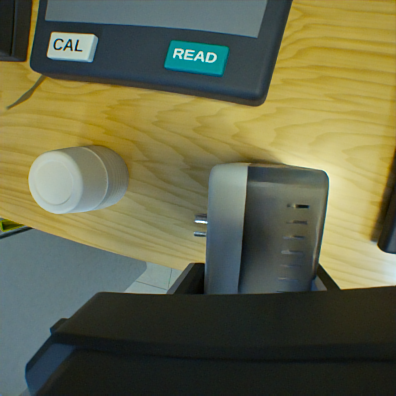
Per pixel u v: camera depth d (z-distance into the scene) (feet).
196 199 0.738
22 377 1.712
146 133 0.736
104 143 0.768
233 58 0.532
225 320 0.191
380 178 0.626
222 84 0.548
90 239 0.835
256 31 0.506
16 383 1.666
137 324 0.194
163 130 0.725
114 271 3.181
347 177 0.644
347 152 0.634
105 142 0.767
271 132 0.667
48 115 0.795
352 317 0.171
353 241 0.666
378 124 0.605
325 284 0.294
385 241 0.589
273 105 0.654
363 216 0.651
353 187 0.645
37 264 2.005
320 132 0.640
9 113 0.829
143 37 0.563
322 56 0.605
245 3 0.499
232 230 0.326
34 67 0.641
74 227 0.841
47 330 1.997
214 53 0.513
